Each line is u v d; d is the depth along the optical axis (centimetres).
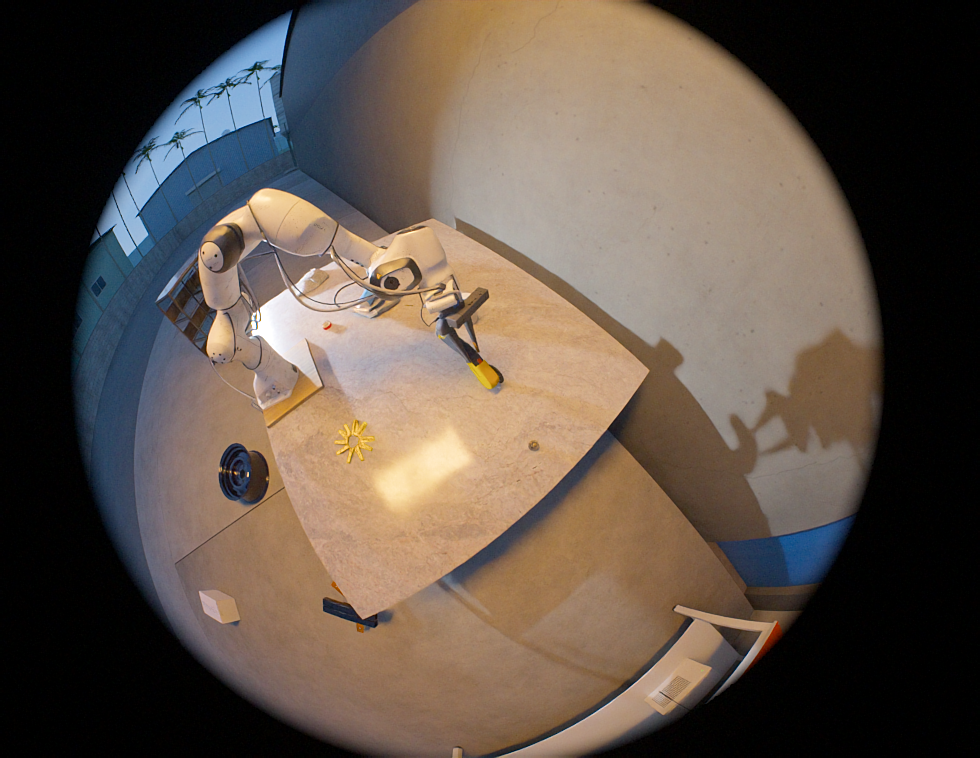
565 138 60.1
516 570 100.0
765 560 43.6
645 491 118.9
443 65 58.1
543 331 90.2
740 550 66.5
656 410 100.0
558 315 94.9
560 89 44.0
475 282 104.7
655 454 112.6
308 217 32.1
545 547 106.5
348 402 74.0
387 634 74.0
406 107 99.2
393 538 53.1
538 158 75.1
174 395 140.6
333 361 82.4
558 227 92.7
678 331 72.4
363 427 69.7
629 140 44.3
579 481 125.8
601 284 92.9
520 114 63.3
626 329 94.4
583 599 86.9
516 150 79.3
